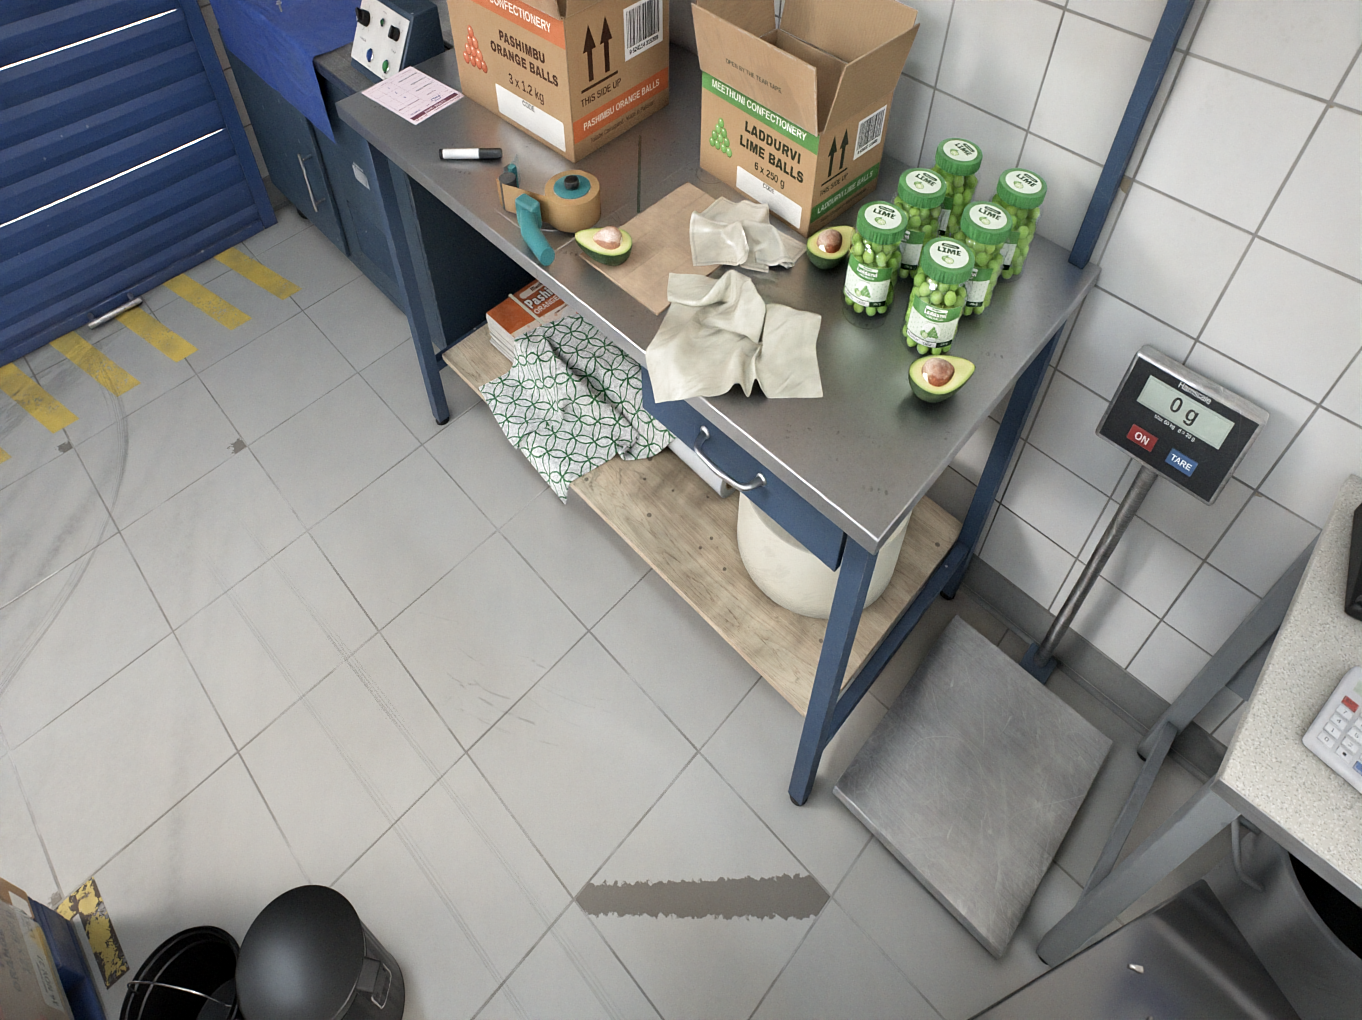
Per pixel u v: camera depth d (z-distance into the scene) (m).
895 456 1.137
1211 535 1.478
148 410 2.428
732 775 1.765
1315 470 1.294
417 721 1.837
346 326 2.657
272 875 1.636
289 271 2.835
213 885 1.623
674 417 1.348
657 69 1.659
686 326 1.263
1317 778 0.967
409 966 1.538
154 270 2.764
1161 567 1.589
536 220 1.417
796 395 1.207
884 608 1.765
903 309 1.328
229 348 2.594
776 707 1.860
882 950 1.558
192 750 1.793
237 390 2.479
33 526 2.165
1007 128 1.410
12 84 2.265
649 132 1.666
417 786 1.748
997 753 1.707
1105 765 1.774
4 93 2.261
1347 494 1.228
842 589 1.215
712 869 1.648
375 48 1.933
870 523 1.067
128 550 2.121
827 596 1.693
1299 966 1.250
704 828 1.697
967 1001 1.504
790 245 1.429
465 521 2.178
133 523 2.172
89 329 2.651
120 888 1.619
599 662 1.928
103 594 2.037
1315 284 1.176
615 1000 1.506
